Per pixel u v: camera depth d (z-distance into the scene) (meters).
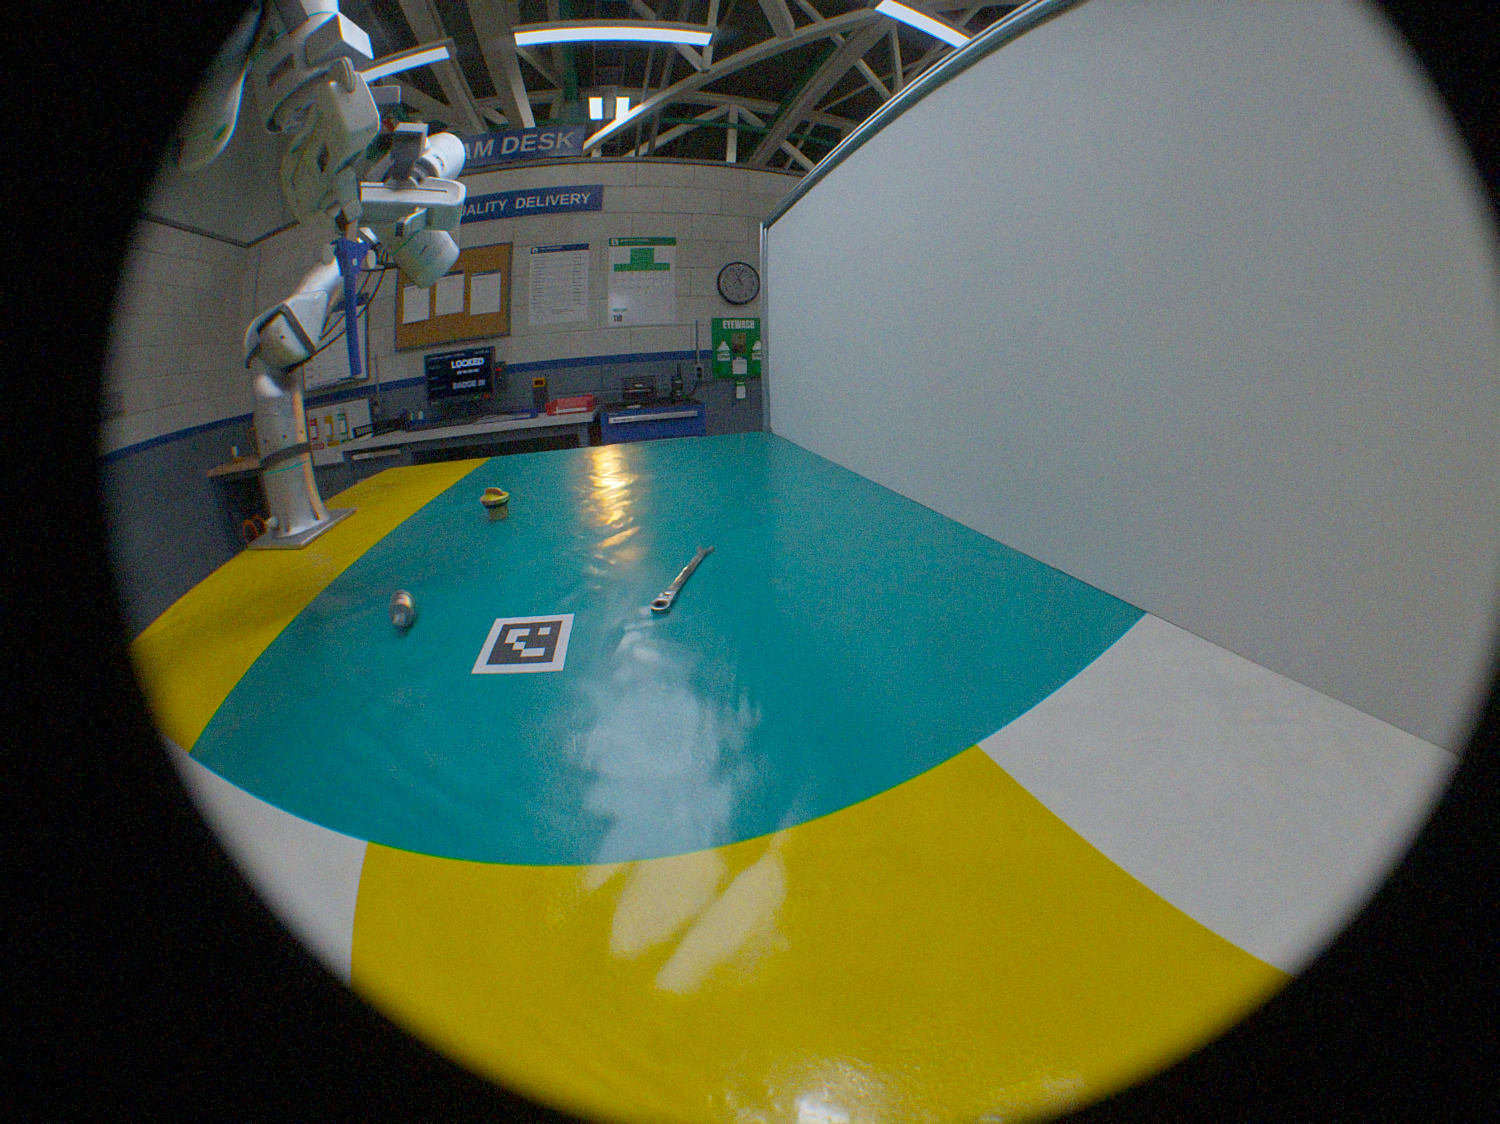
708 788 0.171
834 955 0.077
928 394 0.594
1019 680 0.248
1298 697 0.121
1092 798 0.136
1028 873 0.104
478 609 0.305
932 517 0.580
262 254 0.804
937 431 0.584
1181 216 0.223
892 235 0.621
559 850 0.110
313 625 0.180
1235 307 0.200
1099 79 0.237
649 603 0.361
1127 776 0.141
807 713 0.235
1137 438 0.307
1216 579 0.230
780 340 1.162
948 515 0.576
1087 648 0.266
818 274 0.891
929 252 0.546
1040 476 0.421
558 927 0.066
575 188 2.059
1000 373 0.462
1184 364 0.255
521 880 0.083
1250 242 0.172
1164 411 0.279
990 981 0.051
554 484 0.739
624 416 1.968
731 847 0.135
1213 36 0.106
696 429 2.146
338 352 1.446
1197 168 0.192
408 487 0.665
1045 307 0.387
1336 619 0.114
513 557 0.423
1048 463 0.409
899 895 0.107
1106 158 0.271
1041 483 0.420
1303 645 0.138
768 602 0.373
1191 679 0.195
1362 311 0.093
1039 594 0.358
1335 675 0.100
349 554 0.334
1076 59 0.248
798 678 0.270
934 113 0.468
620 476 0.806
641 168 2.216
